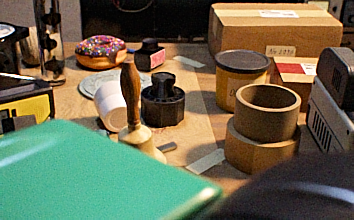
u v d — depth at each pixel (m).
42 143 0.148
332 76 0.653
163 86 0.730
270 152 0.620
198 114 0.791
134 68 0.570
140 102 0.825
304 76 0.804
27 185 0.127
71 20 2.106
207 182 0.125
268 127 0.614
